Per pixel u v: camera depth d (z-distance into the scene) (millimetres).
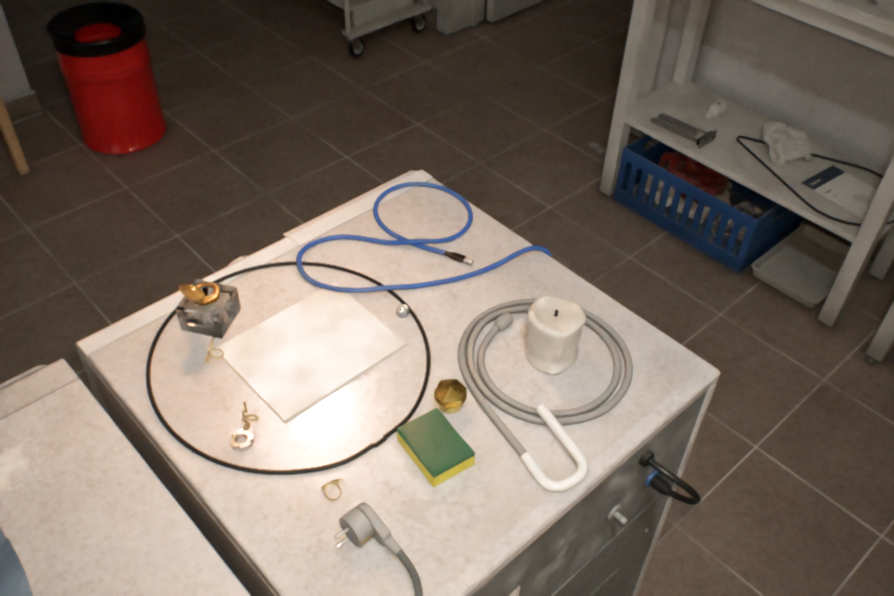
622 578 1351
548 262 1238
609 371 1087
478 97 3203
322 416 1023
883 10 1876
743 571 1816
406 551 896
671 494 1125
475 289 1193
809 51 2421
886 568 1829
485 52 3461
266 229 2607
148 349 1095
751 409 2139
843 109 2425
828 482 1985
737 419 2115
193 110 3088
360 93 3203
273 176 2807
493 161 2900
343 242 1259
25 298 2363
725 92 2691
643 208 2676
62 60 2675
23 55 3349
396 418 1024
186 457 976
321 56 3402
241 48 3434
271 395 1040
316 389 1048
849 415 2132
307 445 992
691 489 1051
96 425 1009
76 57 2634
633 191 2782
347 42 3493
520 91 3243
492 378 1074
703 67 2709
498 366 1089
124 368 1071
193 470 963
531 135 3023
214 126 3015
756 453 2040
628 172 2723
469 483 960
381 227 1280
